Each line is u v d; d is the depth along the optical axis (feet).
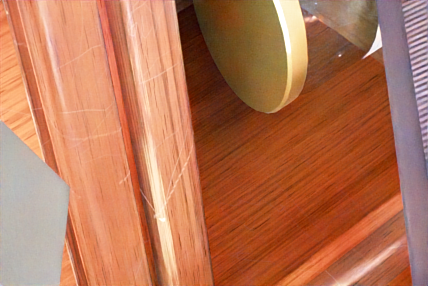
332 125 1.818
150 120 0.952
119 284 1.027
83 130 0.901
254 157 1.782
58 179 0.294
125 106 0.978
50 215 0.284
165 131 0.972
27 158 0.281
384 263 1.377
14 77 0.940
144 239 1.088
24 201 0.274
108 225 0.978
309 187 1.698
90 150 0.918
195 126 1.879
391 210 1.444
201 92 1.961
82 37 0.853
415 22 0.175
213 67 2.022
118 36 0.910
